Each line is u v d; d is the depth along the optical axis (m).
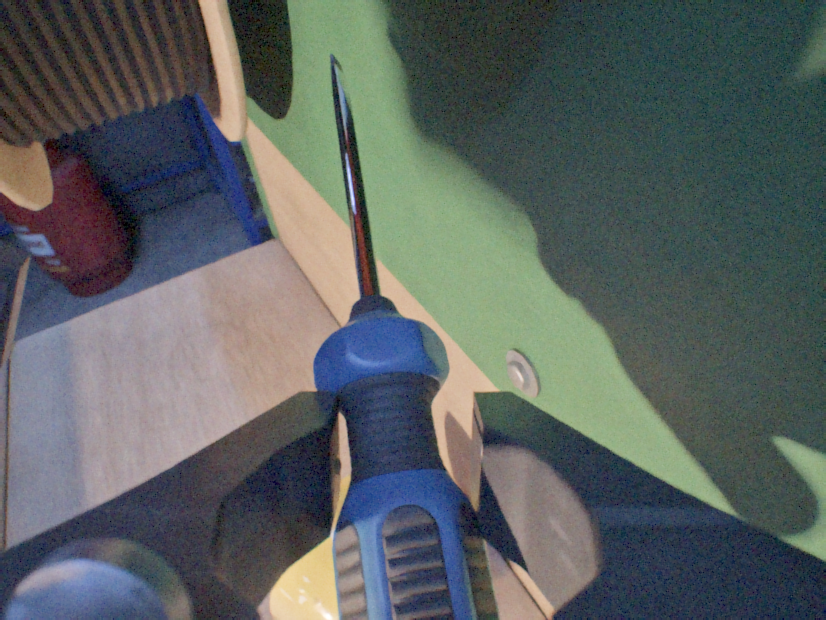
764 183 0.100
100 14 0.278
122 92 0.330
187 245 2.257
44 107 0.308
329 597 0.283
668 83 0.109
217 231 2.305
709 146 0.107
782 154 0.095
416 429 0.126
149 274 2.143
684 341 0.135
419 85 0.201
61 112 0.323
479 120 0.175
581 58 0.126
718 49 0.097
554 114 0.143
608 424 0.182
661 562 0.071
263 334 0.580
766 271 0.107
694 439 0.146
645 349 0.149
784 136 0.093
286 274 0.650
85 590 0.050
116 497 0.086
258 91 0.443
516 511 0.109
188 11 0.299
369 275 0.152
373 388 0.128
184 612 0.055
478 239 0.210
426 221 0.247
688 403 0.143
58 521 0.447
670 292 0.132
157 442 0.494
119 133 2.261
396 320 0.132
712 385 0.132
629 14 0.110
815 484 0.117
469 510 0.120
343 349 0.129
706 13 0.096
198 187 2.532
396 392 0.128
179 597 0.055
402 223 0.275
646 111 0.116
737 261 0.112
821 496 0.117
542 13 0.131
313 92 0.316
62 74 0.294
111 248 2.017
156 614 0.052
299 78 0.329
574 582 0.091
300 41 0.299
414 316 0.338
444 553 0.108
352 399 0.130
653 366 0.149
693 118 0.107
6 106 0.296
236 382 0.535
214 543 0.078
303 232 0.548
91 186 1.916
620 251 0.142
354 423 0.129
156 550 0.073
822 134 0.088
